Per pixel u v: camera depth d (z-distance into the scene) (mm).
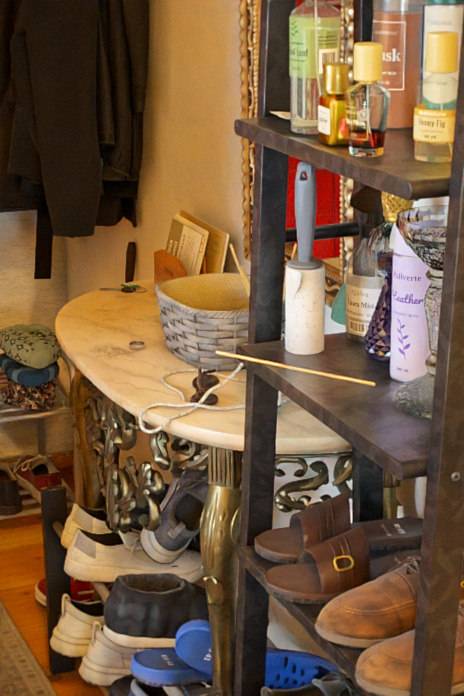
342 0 1946
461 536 1399
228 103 2447
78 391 2533
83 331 2354
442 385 1349
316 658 2105
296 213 1677
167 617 2204
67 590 2717
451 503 1383
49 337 3299
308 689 1890
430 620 1413
